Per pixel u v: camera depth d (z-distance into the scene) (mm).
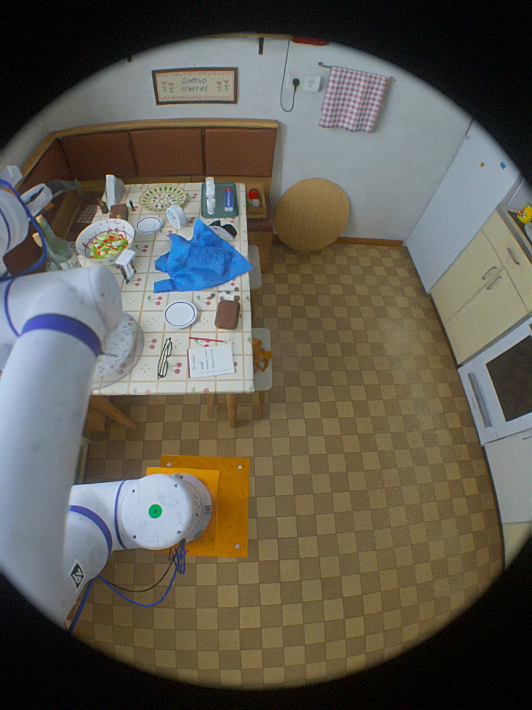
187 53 1127
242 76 1259
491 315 1447
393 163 1694
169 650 1092
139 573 1240
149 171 1634
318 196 1881
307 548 1332
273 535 1353
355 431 1607
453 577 1270
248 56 1165
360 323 1943
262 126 1433
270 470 1491
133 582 1219
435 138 1517
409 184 1824
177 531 570
